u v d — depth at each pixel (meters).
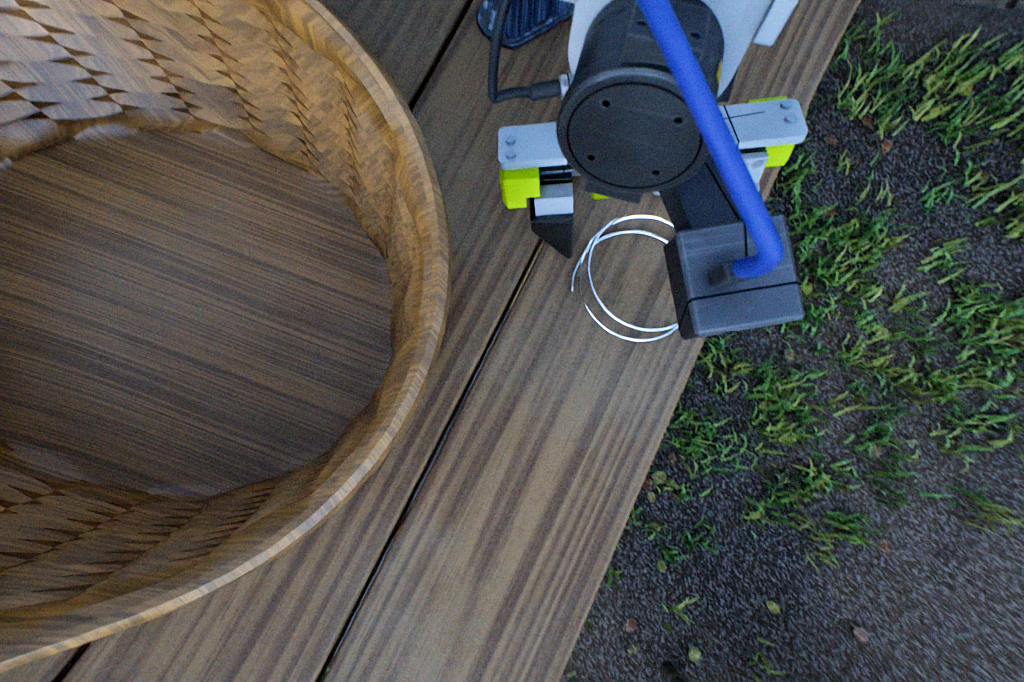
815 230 1.195
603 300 0.401
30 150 0.409
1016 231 1.192
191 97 0.392
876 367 1.150
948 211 1.212
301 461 0.372
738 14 0.209
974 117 1.227
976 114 1.250
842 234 1.192
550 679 0.355
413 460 0.380
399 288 0.376
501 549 0.369
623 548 1.083
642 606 1.064
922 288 1.181
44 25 0.359
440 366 0.392
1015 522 1.086
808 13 0.443
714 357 1.154
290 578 0.366
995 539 1.091
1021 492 1.107
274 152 0.408
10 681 0.358
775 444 1.121
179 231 0.403
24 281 0.396
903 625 1.062
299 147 0.392
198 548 0.260
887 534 1.090
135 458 0.373
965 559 1.084
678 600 1.066
